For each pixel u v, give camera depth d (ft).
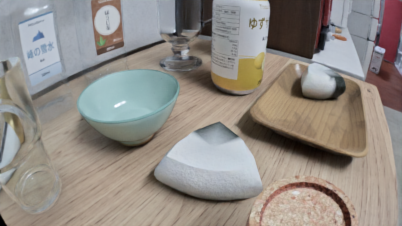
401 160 3.791
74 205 0.372
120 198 0.415
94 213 0.367
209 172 0.381
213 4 0.710
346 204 0.214
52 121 0.640
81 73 1.094
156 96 0.663
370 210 0.350
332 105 0.757
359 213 0.352
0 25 0.512
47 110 0.700
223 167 0.387
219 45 0.745
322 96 0.771
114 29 0.779
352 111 0.686
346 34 2.444
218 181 0.377
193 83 0.918
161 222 0.375
